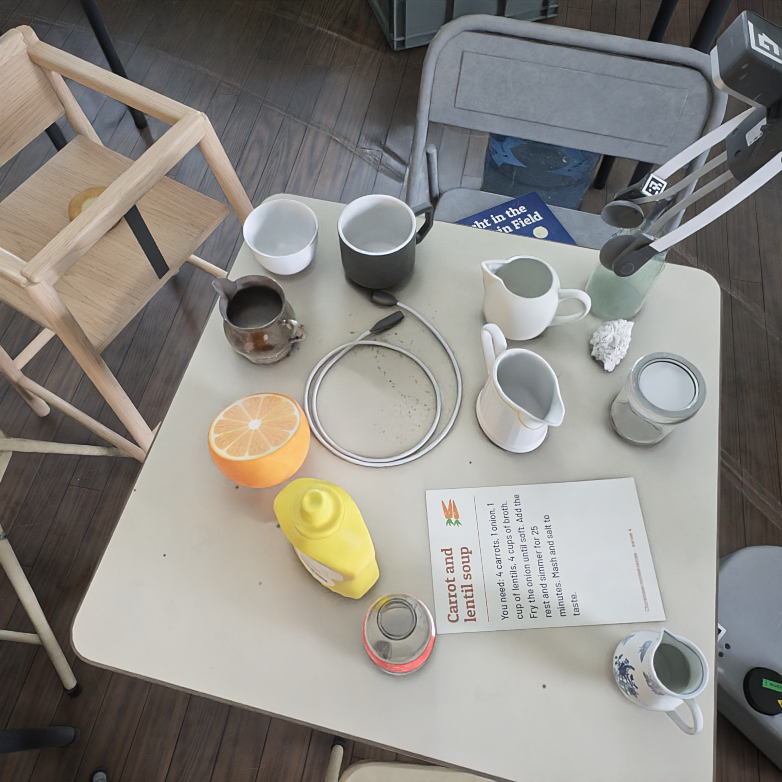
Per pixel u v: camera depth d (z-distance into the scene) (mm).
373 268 712
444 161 1857
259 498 649
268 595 606
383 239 787
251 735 1193
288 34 2129
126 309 984
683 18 2145
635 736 549
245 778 1162
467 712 559
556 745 547
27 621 1290
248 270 781
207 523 638
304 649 584
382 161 1860
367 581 571
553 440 675
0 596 1313
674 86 928
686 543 624
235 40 2118
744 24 412
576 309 749
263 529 635
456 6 2014
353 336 736
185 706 1217
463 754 545
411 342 731
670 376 613
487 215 1192
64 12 2197
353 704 563
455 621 593
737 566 1168
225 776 1164
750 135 471
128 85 943
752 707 1180
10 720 1209
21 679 1241
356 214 743
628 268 565
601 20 2145
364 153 1876
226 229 1750
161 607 602
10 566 983
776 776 1155
